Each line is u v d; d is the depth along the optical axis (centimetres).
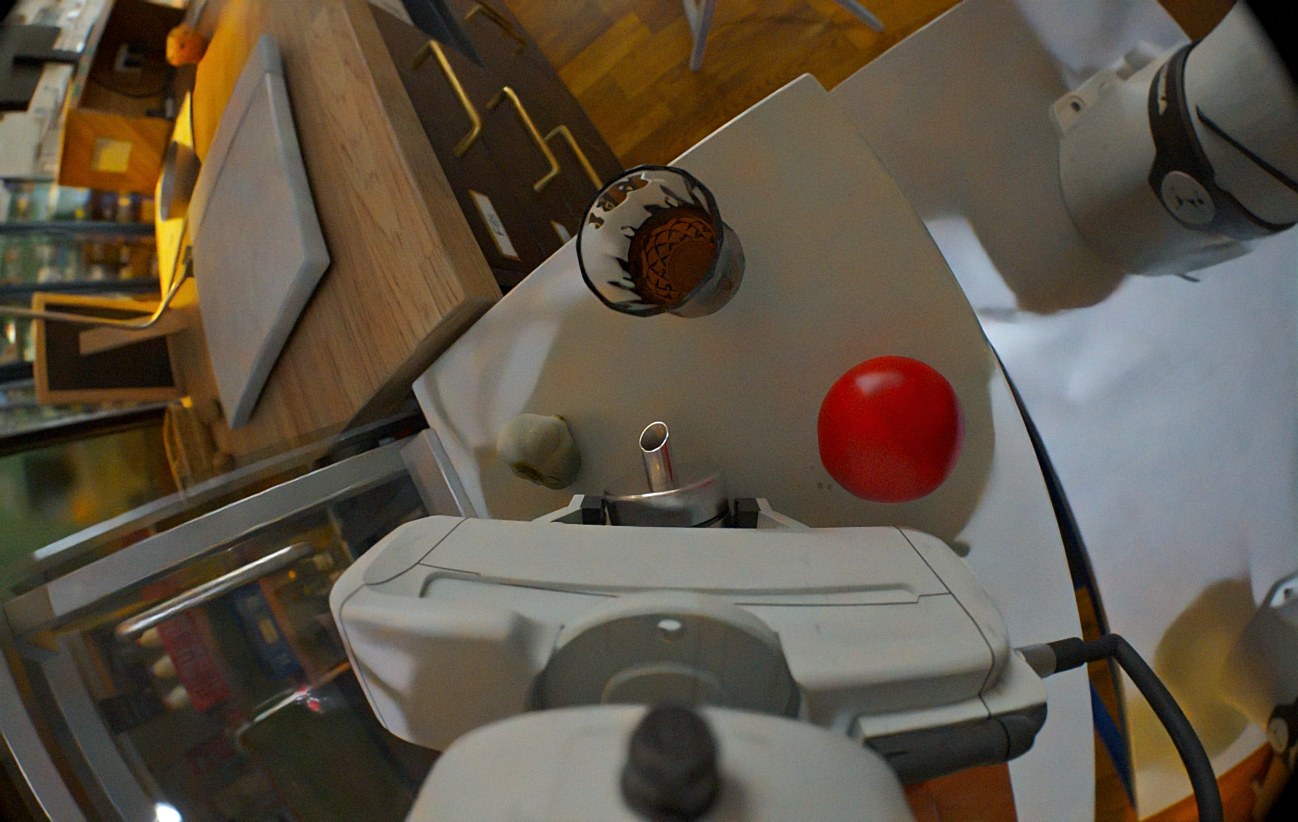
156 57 61.0
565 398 24.6
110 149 44.6
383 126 25.0
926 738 7.1
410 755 248.1
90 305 41.8
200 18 47.8
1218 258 13.6
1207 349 18.1
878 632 9.1
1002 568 16.3
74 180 43.0
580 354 23.7
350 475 29.1
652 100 102.9
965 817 16.8
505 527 15.0
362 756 239.5
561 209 50.2
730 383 20.5
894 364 14.0
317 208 29.7
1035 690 7.6
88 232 177.9
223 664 109.0
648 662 9.1
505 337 25.7
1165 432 21.0
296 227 26.6
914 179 27.1
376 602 9.2
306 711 227.1
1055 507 56.3
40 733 8.2
